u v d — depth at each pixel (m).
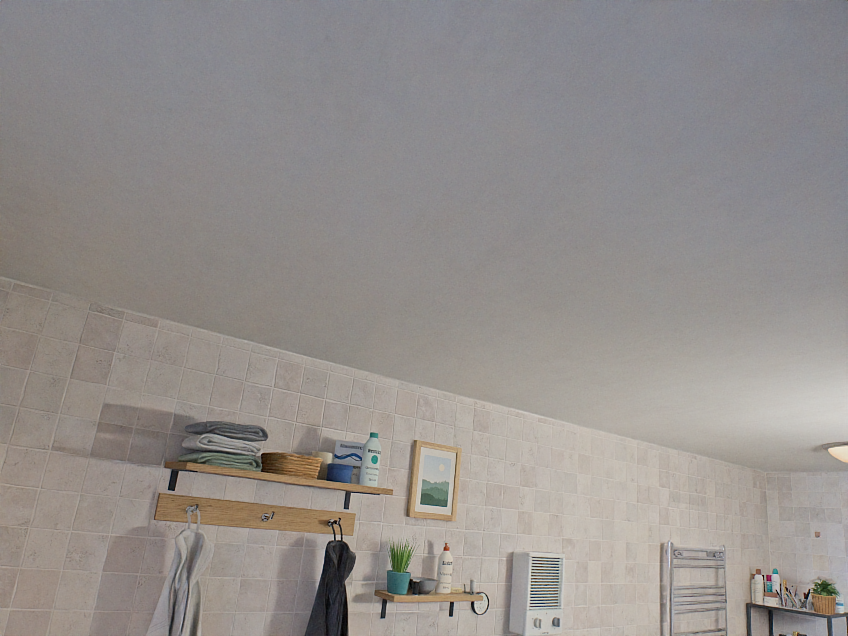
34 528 1.538
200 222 1.136
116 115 0.820
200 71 0.716
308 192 0.982
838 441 2.737
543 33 0.607
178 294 1.586
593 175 0.848
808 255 1.005
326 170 0.910
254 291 1.498
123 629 1.617
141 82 0.745
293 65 0.691
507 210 0.973
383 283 1.352
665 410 2.414
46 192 1.073
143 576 1.676
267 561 1.907
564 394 2.306
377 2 0.590
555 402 2.477
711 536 3.592
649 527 3.210
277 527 1.931
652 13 0.566
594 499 2.967
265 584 1.888
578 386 2.149
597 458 3.042
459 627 2.316
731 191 0.846
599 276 1.189
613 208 0.930
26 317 1.621
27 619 1.485
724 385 1.926
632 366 1.814
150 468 1.747
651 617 3.078
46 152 0.934
